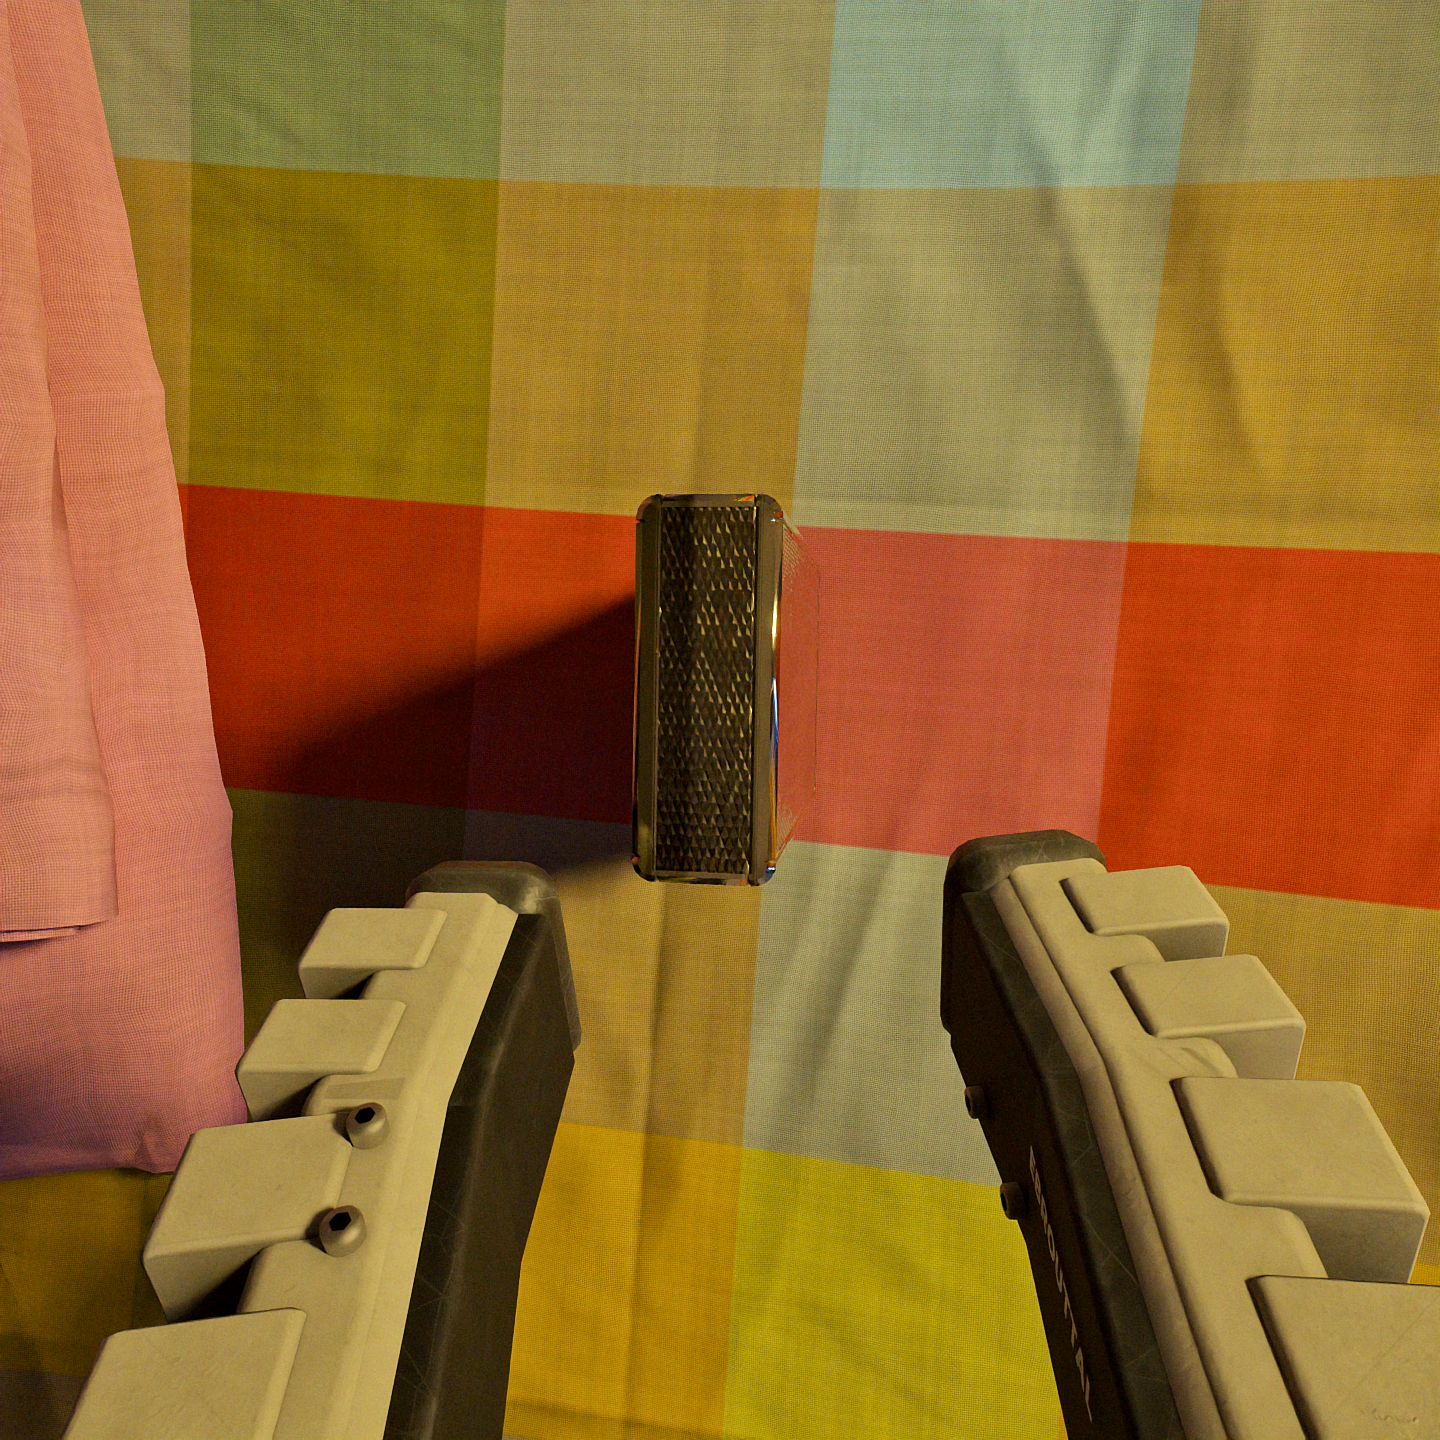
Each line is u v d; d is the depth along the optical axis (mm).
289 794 207
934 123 186
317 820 207
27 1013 203
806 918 195
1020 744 188
